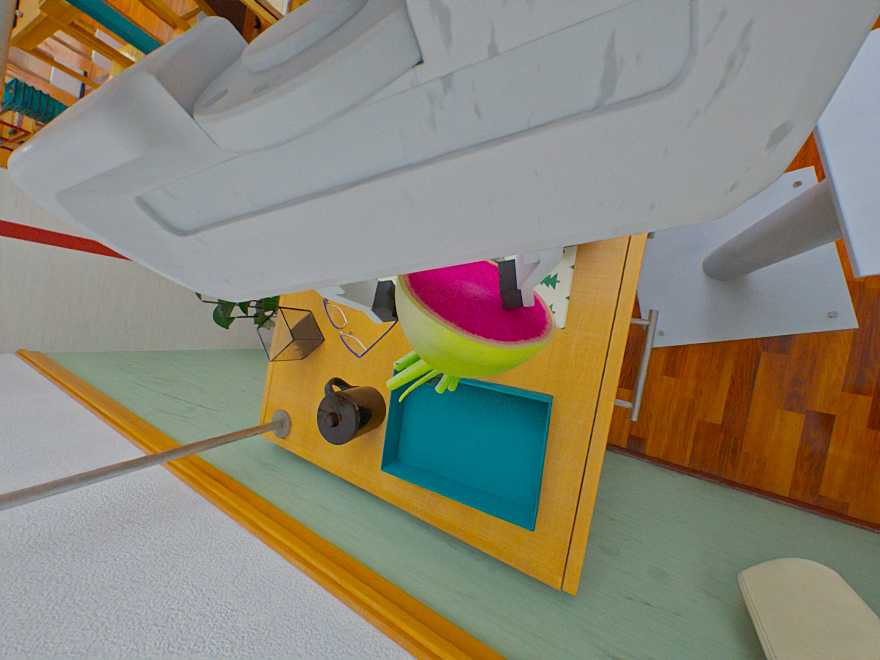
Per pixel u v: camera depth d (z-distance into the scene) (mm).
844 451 888
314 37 54
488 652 327
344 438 456
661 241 1100
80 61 3899
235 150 59
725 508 801
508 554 426
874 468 862
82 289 1099
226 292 126
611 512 679
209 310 1495
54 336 1058
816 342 925
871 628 311
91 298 1123
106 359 1092
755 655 394
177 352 1362
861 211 396
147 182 79
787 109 55
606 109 59
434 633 329
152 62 63
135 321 1248
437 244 92
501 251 93
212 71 75
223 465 593
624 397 1131
